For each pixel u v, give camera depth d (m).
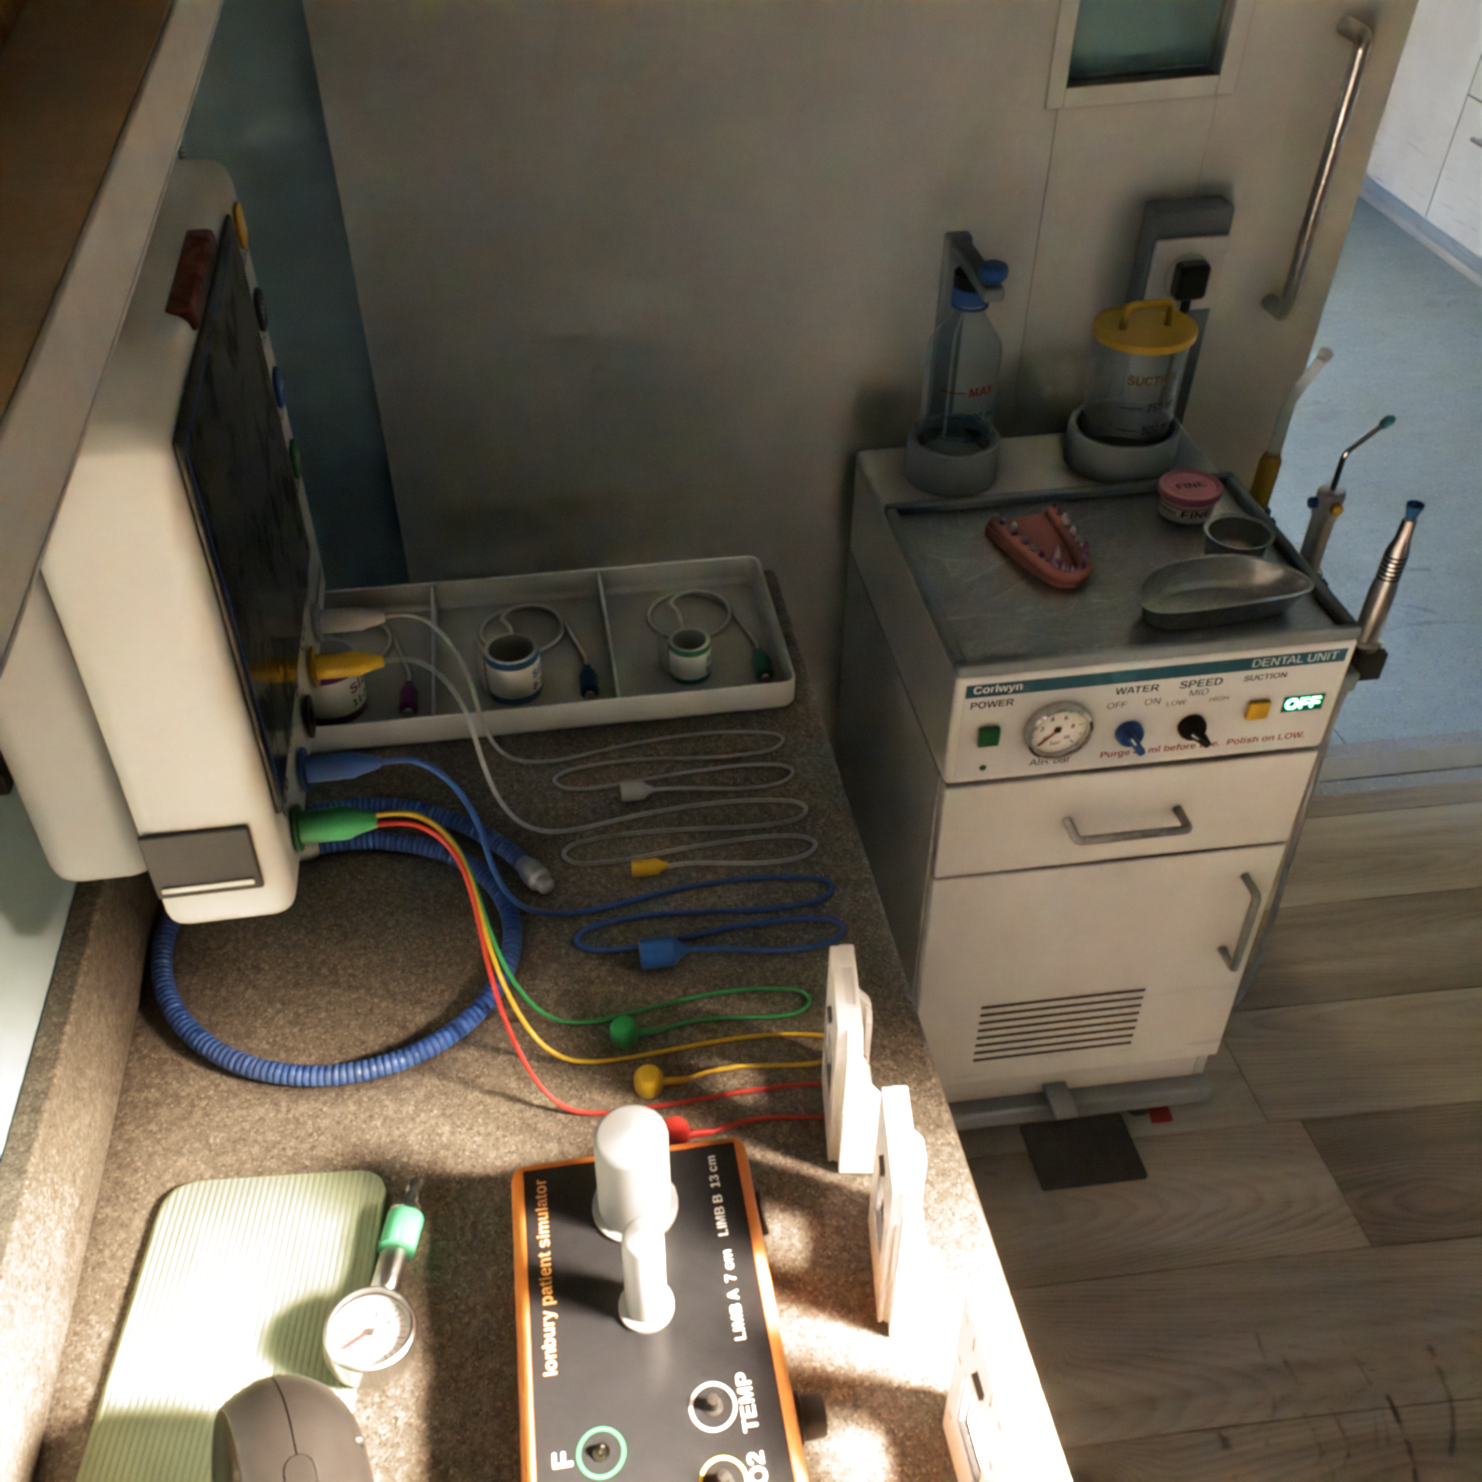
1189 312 1.755
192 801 0.758
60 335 0.250
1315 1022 2.158
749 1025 1.003
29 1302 0.796
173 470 0.649
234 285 0.817
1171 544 1.580
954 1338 0.838
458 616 1.364
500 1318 0.848
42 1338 0.811
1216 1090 2.067
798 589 2.015
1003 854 1.576
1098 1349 1.789
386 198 1.608
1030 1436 0.673
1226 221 1.690
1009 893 1.618
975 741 1.463
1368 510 3.211
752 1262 0.821
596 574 1.380
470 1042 0.994
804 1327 0.842
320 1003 1.021
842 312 1.766
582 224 1.654
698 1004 1.017
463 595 1.373
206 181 0.844
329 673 0.940
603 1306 0.803
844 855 1.127
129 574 0.670
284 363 1.767
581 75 1.558
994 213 1.719
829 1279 0.864
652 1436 0.752
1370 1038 2.137
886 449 1.745
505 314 1.707
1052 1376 1.764
